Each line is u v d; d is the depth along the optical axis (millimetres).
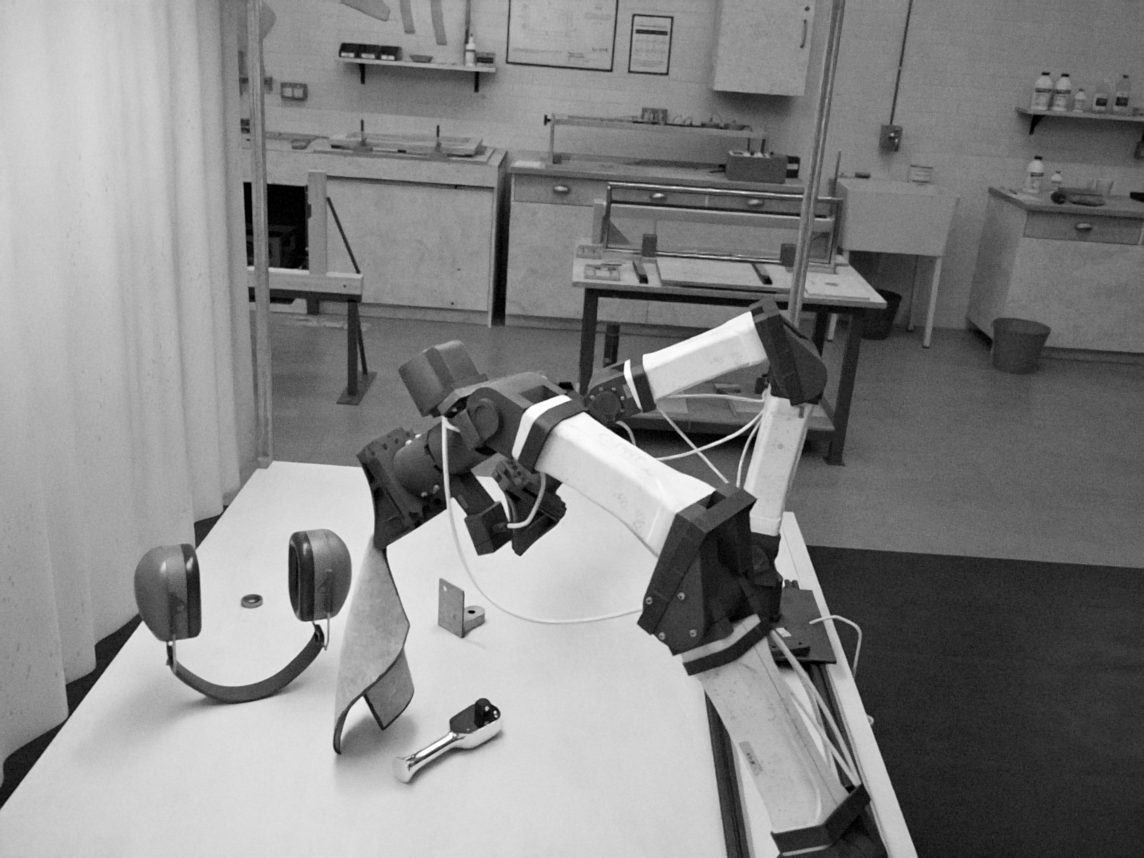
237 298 1949
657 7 6390
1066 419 5494
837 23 1770
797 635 1551
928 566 3905
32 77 1173
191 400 1760
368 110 6618
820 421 4715
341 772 1274
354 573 1706
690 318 6296
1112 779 2853
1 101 1137
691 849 1195
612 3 6381
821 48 6450
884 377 5943
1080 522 4344
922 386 5839
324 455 4467
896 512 4317
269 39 6490
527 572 1745
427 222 6136
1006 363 6160
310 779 1259
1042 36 6404
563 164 6170
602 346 6132
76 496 1345
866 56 6460
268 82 6574
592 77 6529
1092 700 3186
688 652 982
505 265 6923
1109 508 4492
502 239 6835
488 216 6118
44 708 1297
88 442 1398
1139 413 5658
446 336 6114
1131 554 4105
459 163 6001
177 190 1633
